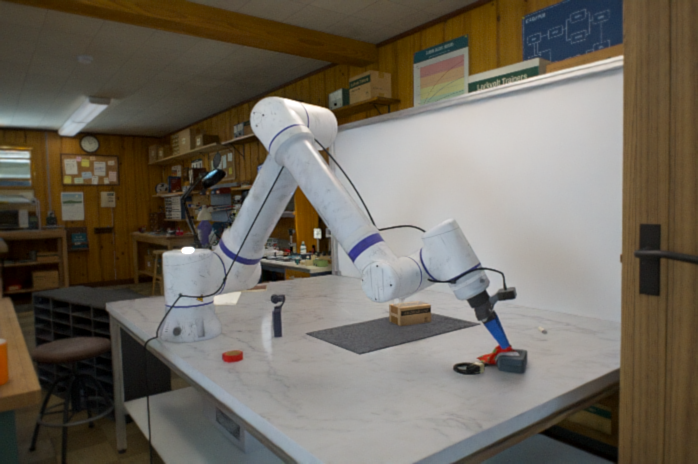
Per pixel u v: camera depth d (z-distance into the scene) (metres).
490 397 1.057
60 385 2.962
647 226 1.015
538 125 1.876
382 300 1.163
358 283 2.650
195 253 1.571
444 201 2.282
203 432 1.976
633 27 1.022
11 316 1.860
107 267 7.385
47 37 3.236
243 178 5.482
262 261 3.508
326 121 1.496
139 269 7.665
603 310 1.715
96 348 2.274
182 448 1.846
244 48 3.579
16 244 6.680
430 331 1.604
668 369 0.998
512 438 0.987
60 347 2.294
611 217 1.675
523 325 1.665
